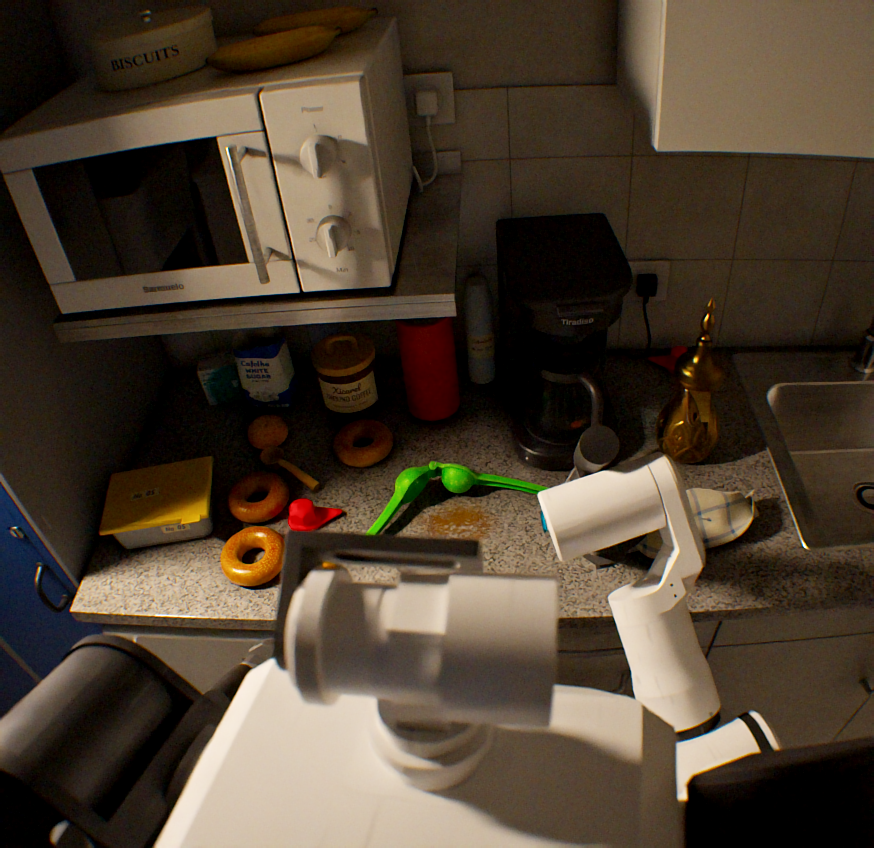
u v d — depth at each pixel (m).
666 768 0.344
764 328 1.328
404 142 1.001
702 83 0.748
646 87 0.823
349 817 0.312
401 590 0.300
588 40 0.985
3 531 0.970
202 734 0.385
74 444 1.066
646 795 0.320
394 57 0.911
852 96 0.739
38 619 1.150
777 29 0.695
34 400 0.961
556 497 0.603
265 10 0.959
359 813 0.315
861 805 0.282
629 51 0.902
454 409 1.248
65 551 1.025
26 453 0.938
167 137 0.721
